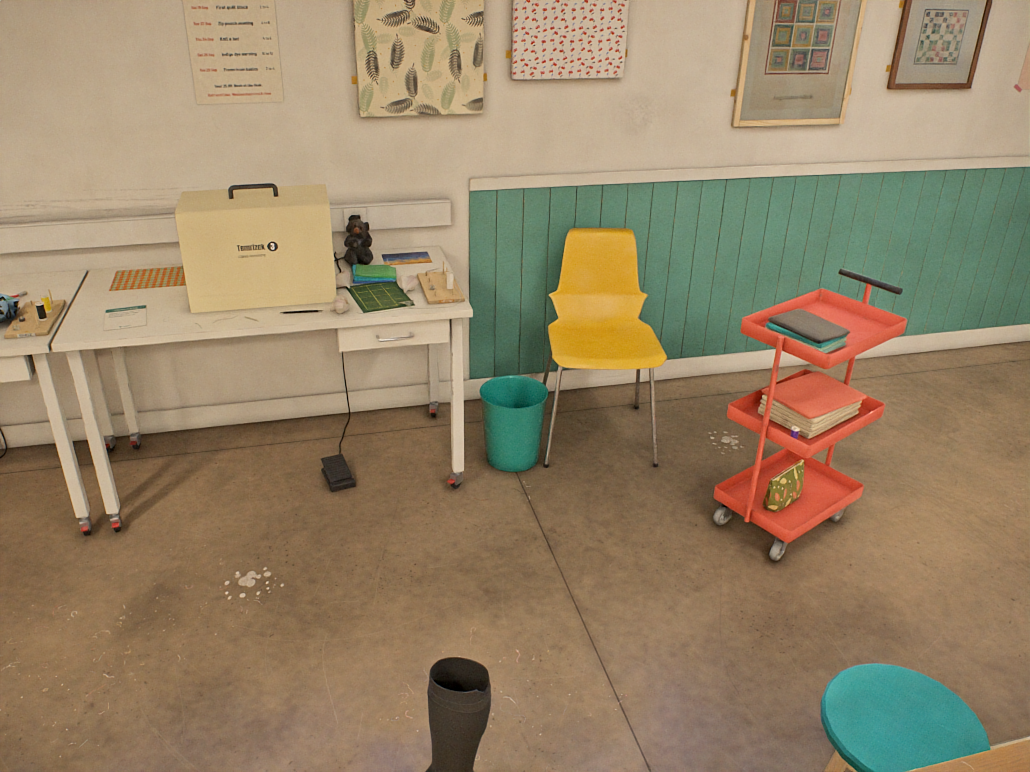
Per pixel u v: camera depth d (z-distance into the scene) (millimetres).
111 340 2539
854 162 3668
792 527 2818
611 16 3109
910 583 2729
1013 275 4187
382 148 3164
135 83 2859
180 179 3039
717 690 2330
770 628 2543
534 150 3310
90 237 3016
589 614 2585
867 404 2862
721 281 3785
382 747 2147
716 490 2935
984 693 2327
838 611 2611
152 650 2417
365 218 3222
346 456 3332
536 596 2652
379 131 3133
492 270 3492
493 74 3137
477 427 3544
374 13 2911
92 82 2825
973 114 3714
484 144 3251
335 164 3149
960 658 2442
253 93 2964
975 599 2665
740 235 3700
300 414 3577
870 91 3541
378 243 3330
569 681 2351
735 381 3950
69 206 2988
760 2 3241
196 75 2892
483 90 3156
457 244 3412
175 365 3357
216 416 3487
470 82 3098
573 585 2699
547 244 3498
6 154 2860
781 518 2861
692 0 3187
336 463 3195
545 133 3289
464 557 2810
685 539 2914
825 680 2366
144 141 2951
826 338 2500
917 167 3754
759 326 2592
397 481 3188
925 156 3754
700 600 2647
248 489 3123
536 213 3423
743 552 2857
